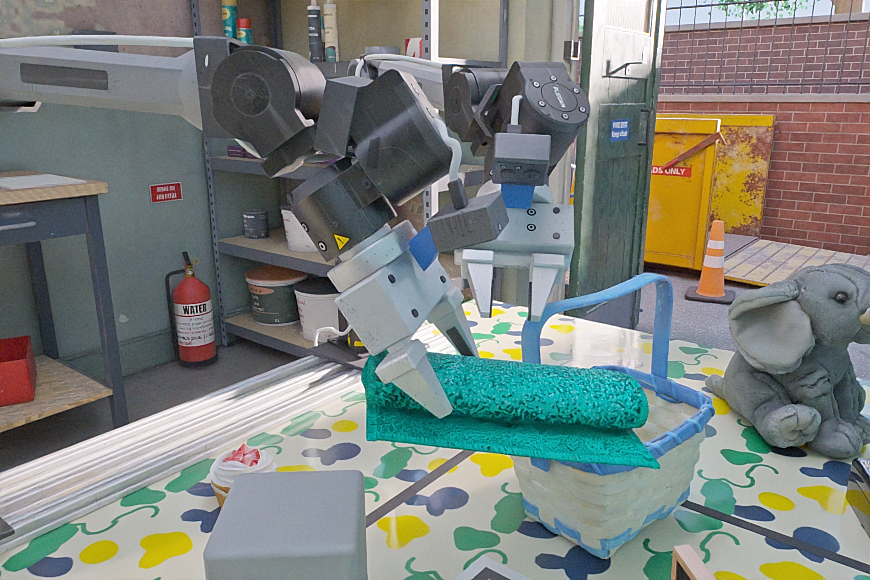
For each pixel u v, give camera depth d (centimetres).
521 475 64.3
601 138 280.1
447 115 65.0
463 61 228.4
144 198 286.8
